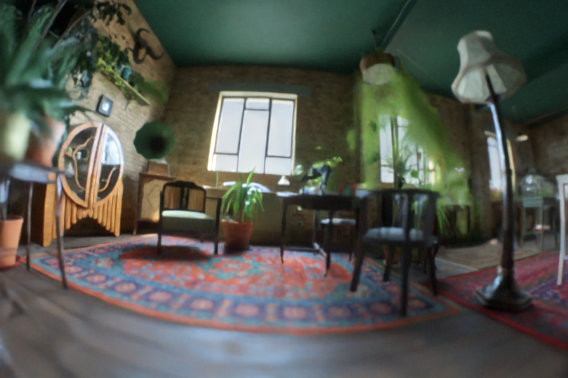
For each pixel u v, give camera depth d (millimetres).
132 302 809
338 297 1199
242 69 3874
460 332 642
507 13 1512
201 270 1530
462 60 1114
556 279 782
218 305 989
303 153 3685
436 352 556
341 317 935
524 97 3037
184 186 2545
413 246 1016
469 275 1353
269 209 3302
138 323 666
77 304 621
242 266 1791
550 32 1351
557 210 3050
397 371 502
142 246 1936
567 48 1339
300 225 3436
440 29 2295
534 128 4035
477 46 945
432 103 4023
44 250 682
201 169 3557
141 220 2566
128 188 2777
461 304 901
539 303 611
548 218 3276
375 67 2407
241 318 884
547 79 2202
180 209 2447
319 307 1059
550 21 1209
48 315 454
